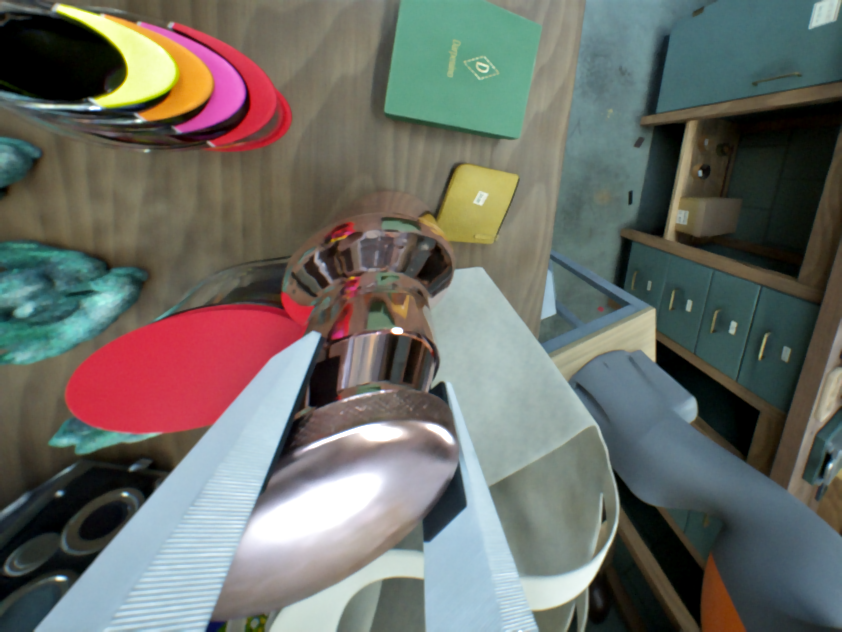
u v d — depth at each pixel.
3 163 0.153
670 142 1.583
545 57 0.320
